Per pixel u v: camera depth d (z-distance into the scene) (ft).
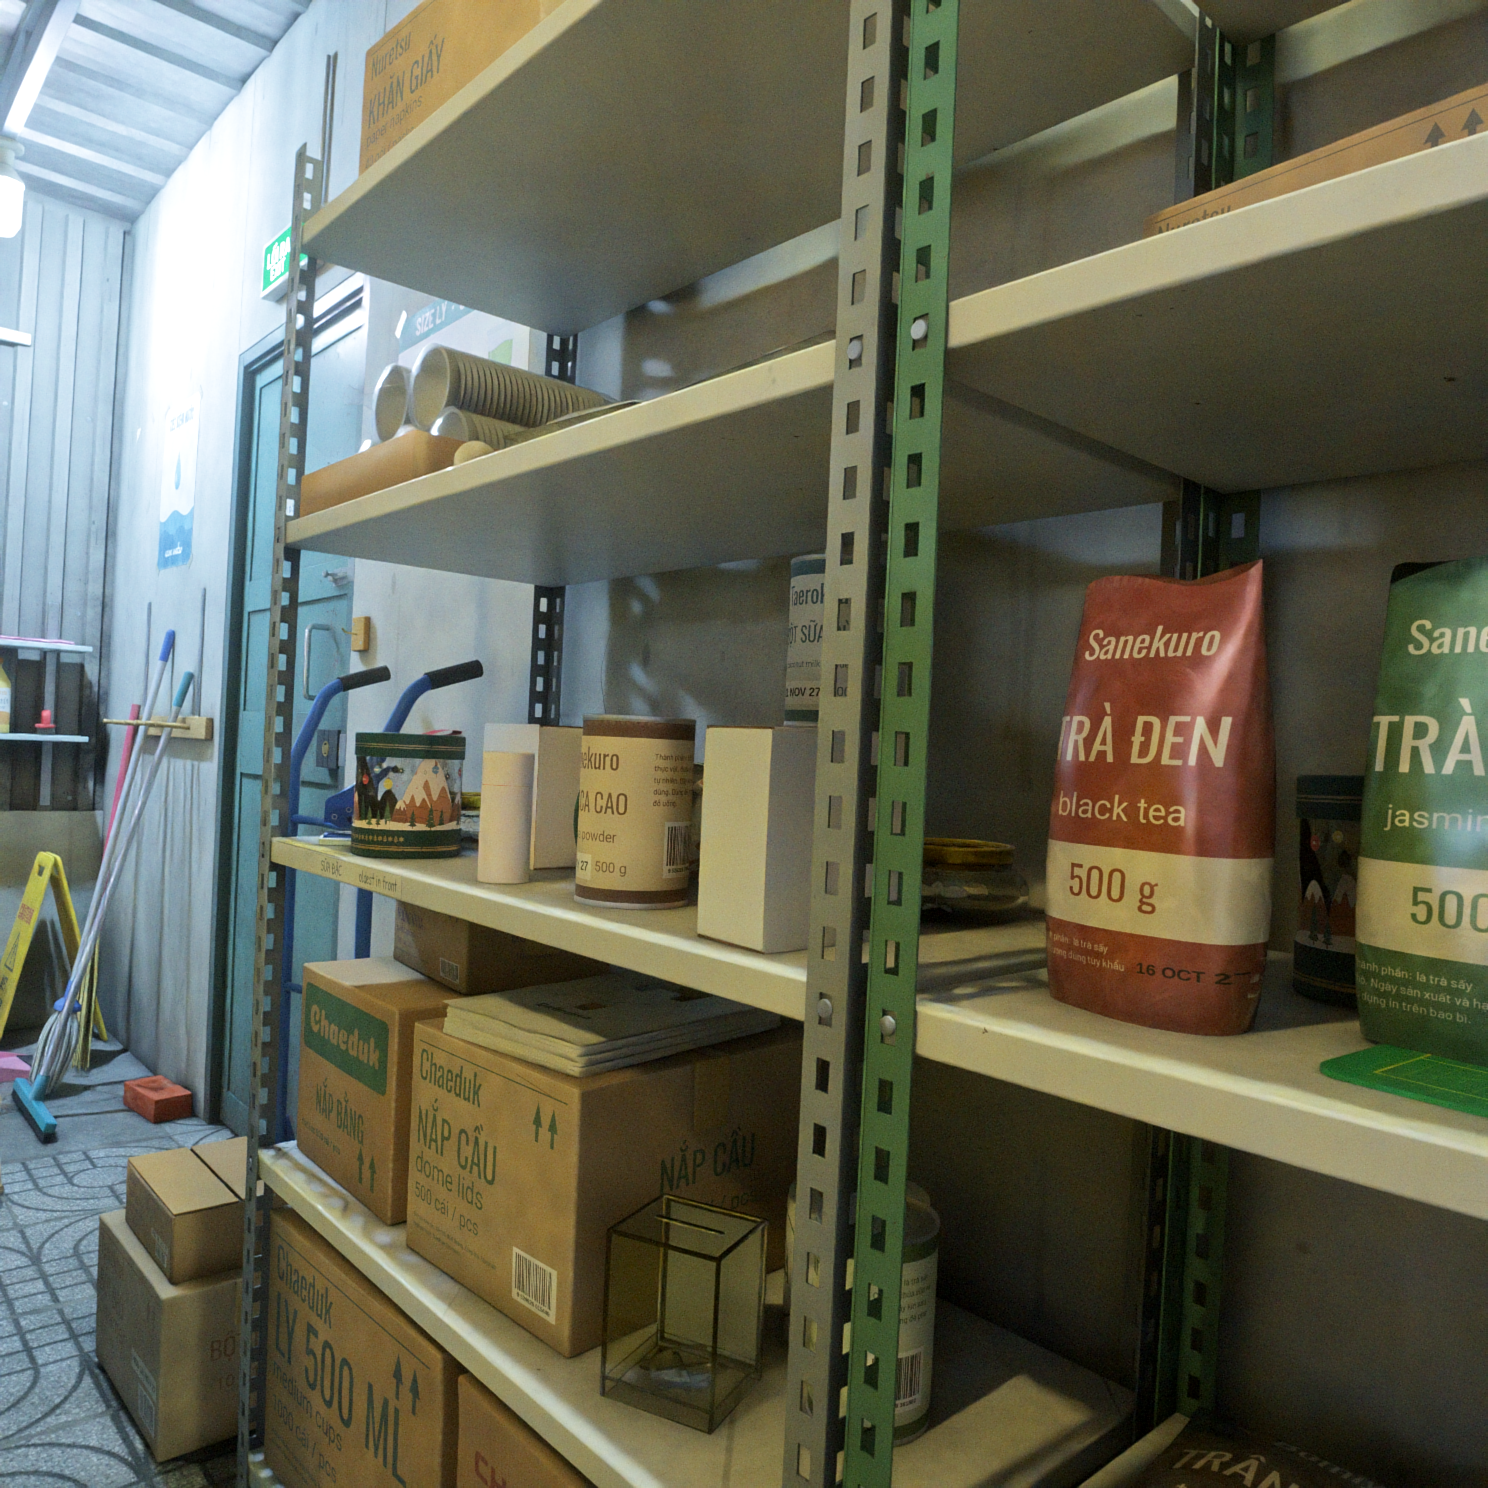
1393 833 1.862
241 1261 5.427
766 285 4.604
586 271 4.737
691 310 4.969
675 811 3.175
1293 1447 2.520
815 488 3.210
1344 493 2.898
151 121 10.687
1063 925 2.136
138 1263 5.412
